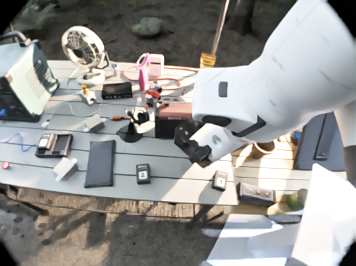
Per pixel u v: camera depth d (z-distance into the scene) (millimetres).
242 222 1131
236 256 1012
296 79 119
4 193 747
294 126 165
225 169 558
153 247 1024
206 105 192
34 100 574
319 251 420
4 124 589
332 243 431
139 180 494
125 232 1059
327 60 95
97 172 507
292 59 114
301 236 444
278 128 172
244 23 2420
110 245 1008
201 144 308
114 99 697
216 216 945
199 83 203
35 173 498
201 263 991
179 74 820
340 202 505
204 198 500
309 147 826
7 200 1076
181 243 1048
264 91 154
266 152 799
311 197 512
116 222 1087
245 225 1121
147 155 571
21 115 567
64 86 723
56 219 1056
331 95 111
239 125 194
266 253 858
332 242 433
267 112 162
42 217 1051
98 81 725
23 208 1063
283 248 700
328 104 120
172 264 979
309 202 502
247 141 235
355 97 109
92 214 1100
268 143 869
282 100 143
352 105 137
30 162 517
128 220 1096
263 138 200
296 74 117
